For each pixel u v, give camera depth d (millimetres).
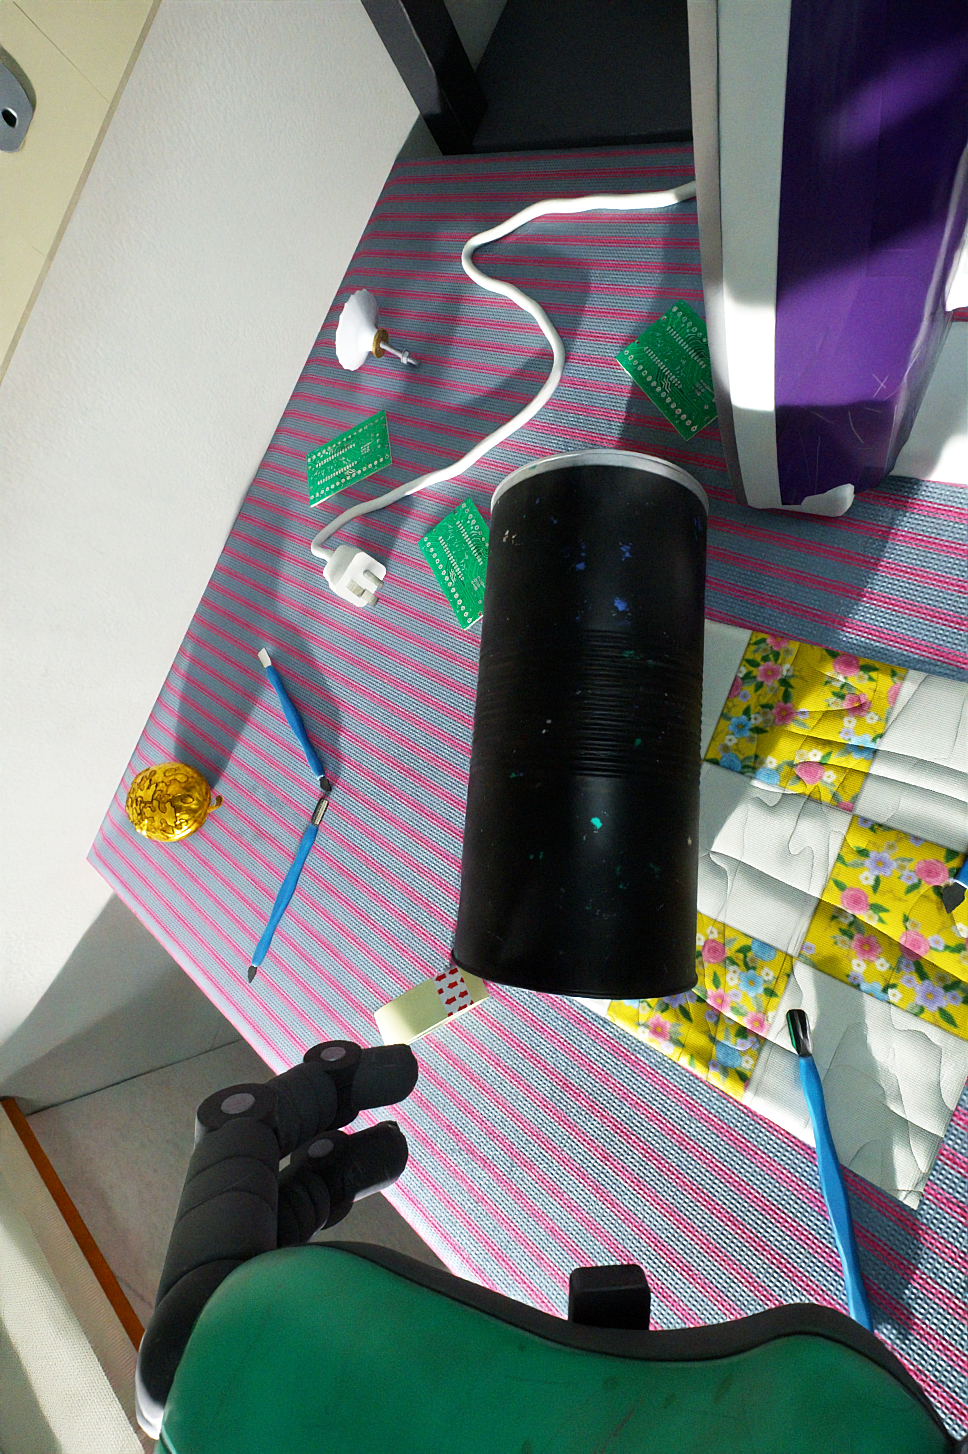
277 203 420
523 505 239
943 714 247
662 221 348
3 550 375
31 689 418
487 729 235
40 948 500
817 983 251
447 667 363
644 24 419
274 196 416
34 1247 436
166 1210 530
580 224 374
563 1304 275
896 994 239
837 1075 243
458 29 472
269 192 413
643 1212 267
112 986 573
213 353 425
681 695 227
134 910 460
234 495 478
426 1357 94
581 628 218
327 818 385
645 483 229
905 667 257
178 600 476
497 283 388
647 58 413
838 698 265
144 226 367
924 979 236
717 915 273
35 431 365
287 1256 113
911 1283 223
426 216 438
